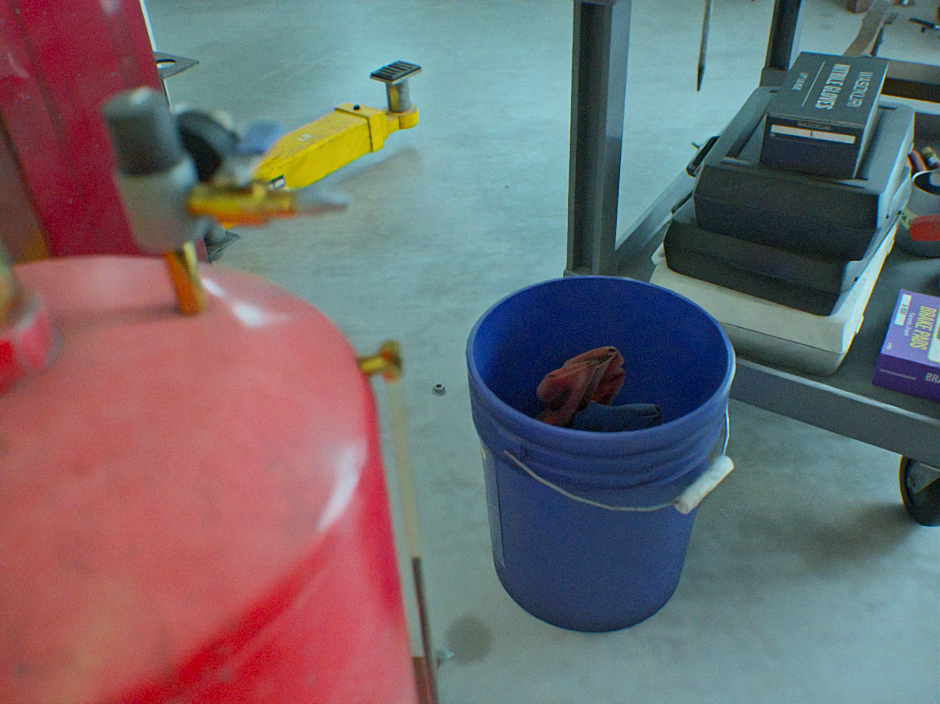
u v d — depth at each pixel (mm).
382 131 2215
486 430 996
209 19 3298
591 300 1145
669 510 1006
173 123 447
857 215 1116
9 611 370
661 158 2205
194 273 495
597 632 1132
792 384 1177
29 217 1245
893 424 1126
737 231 1214
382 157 2284
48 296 516
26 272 555
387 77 2220
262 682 420
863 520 1261
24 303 449
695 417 911
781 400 1201
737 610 1151
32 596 374
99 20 1221
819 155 1133
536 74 2699
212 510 414
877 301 1394
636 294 1122
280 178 2001
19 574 376
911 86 2222
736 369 1214
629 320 1148
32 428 424
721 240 1236
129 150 436
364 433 491
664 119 2391
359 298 1771
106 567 385
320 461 459
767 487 1319
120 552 390
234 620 395
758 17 3026
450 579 1212
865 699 1046
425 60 2842
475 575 1215
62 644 369
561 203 2044
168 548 398
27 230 1270
